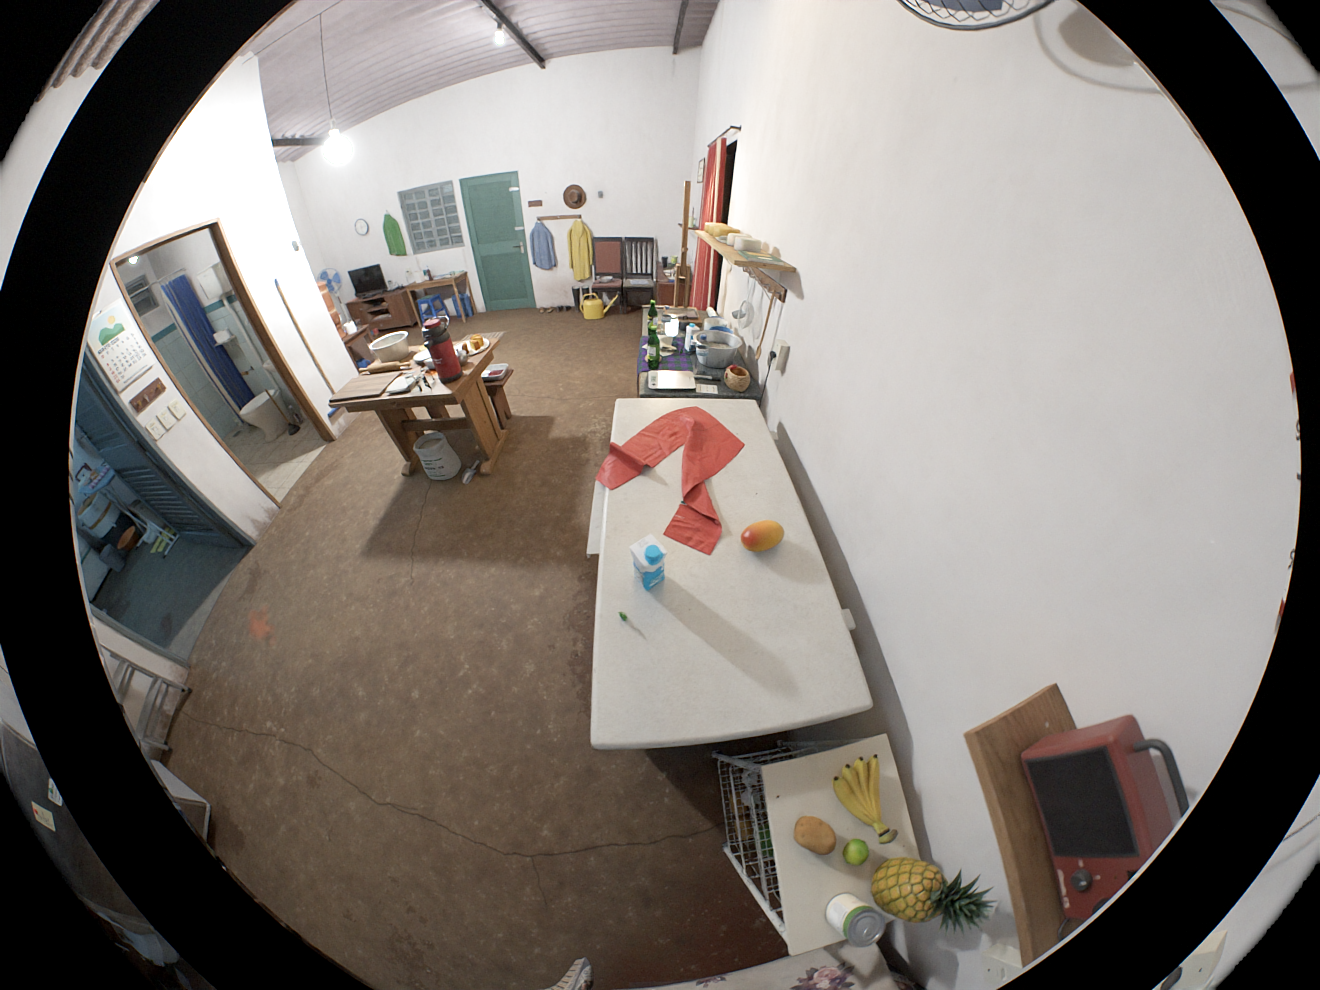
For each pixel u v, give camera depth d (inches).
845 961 11.26
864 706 21.59
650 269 179.65
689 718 21.01
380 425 96.65
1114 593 8.97
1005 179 12.19
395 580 58.69
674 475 39.24
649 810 36.76
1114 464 9.51
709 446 43.43
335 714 36.72
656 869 30.30
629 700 21.67
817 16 22.53
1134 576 8.11
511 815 33.39
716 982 11.67
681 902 26.77
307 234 114.75
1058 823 5.41
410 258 149.44
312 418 80.82
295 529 62.14
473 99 98.28
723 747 44.46
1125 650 7.78
